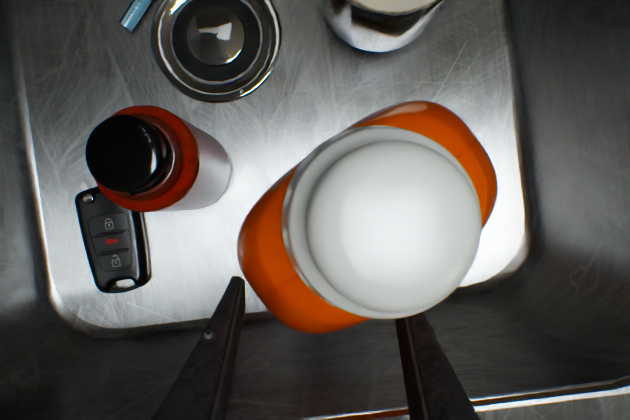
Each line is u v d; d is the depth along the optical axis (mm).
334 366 306
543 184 394
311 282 139
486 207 177
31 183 416
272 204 175
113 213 401
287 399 271
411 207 116
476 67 414
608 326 292
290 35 414
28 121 417
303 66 415
